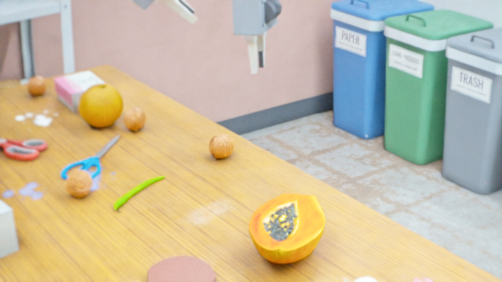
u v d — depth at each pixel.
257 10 1.345
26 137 1.367
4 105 1.509
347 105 3.751
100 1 2.964
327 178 3.353
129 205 1.155
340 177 3.367
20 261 0.999
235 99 3.630
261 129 3.805
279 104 3.828
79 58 2.999
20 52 2.810
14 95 1.562
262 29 1.370
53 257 1.014
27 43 2.790
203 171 1.270
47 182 1.210
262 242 0.982
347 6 3.544
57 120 1.444
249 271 1.012
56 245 1.042
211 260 1.031
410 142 3.496
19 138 1.362
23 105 1.511
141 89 1.609
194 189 1.212
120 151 1.327
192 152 1.335
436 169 3.484
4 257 1.005
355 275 1.015
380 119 3.738
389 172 3.434
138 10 3.099
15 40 2.776
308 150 3.605
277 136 3.736
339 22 3.604
